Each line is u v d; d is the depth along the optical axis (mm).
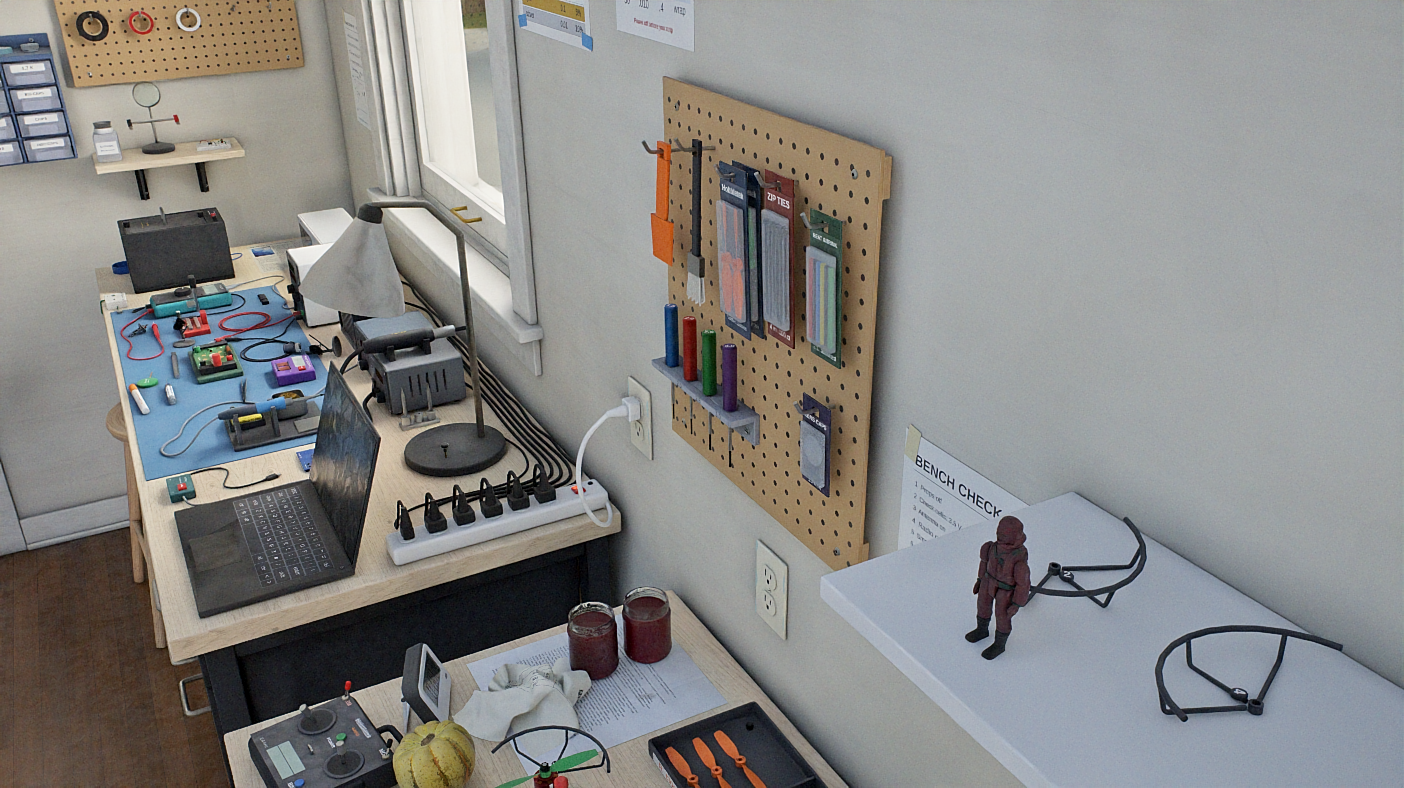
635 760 1423
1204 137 761
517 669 1554
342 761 1364
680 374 1459
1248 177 738
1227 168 750
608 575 1941
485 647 1931
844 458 1207
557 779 1199
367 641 1817
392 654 1848
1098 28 818
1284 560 777
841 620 1333
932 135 1003
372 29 2700
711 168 1327
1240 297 763
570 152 1764
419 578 1742
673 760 1413
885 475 1185
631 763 1419
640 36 1465
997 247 961
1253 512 791
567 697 1479
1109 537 877
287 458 2060
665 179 1377
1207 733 684
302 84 3169
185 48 2980
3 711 2657
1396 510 699
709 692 1534
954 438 1069
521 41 1846
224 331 2604
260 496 1917
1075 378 914
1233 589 815
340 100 3203
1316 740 678
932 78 987
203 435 2141
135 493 2981
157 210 3114
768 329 1253
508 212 2039
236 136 3139
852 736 1371
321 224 2834
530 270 2036
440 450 2033
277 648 1745
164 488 1969
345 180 3322
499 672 1527
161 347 2525
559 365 2031
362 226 1817
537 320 2082
